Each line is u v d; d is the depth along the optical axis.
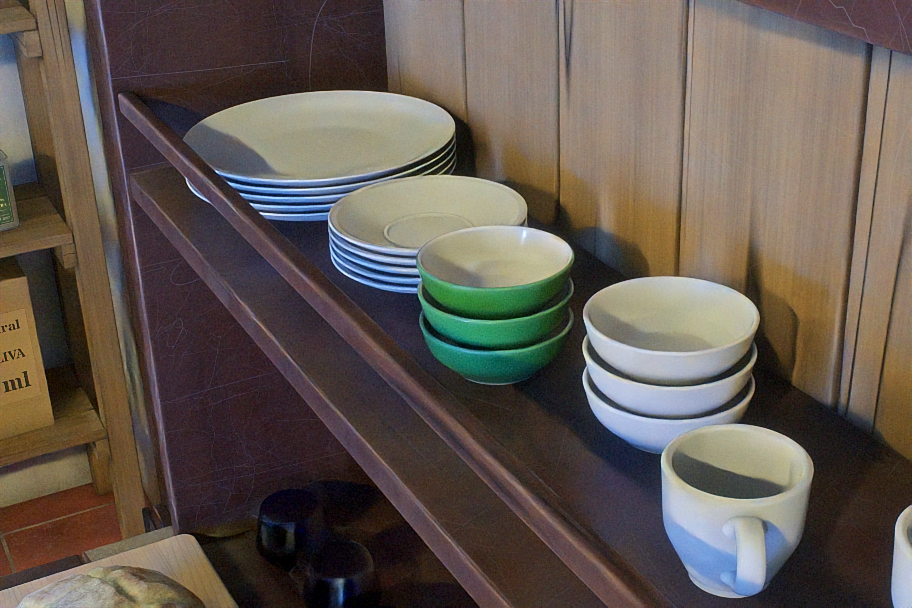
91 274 2.421
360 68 1.118
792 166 0.689
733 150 0.730
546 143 0.913
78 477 2.916
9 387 2.497
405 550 1.208
